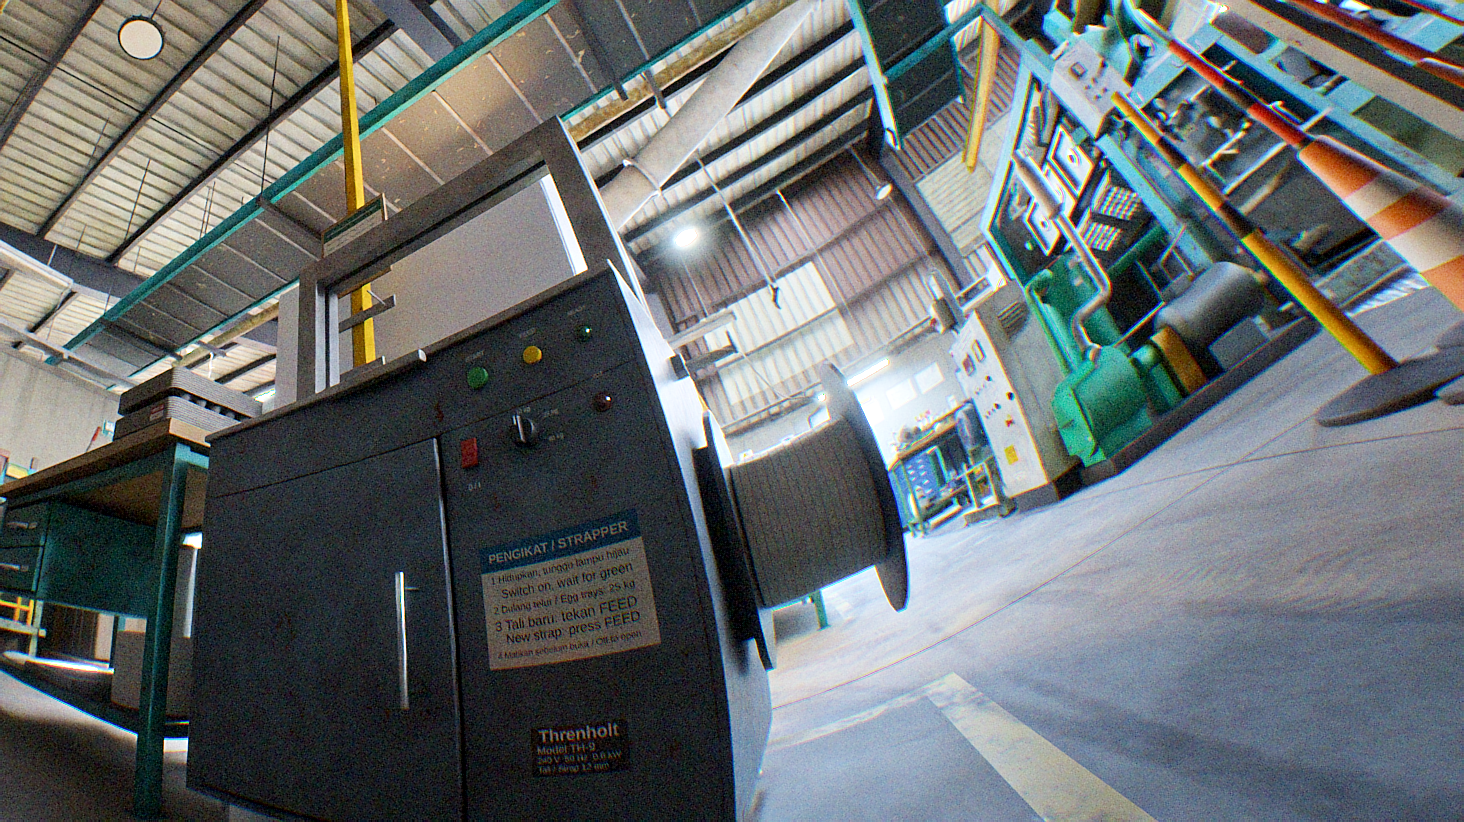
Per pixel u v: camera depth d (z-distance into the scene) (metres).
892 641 0.684
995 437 1.191
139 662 0.961
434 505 0.654
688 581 0.403
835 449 0.466
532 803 0.352
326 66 4.985
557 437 0.597
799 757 0.403
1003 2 4.114
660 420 0.516
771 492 0.500
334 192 3.262
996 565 0.631
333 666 0.609
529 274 1.564
